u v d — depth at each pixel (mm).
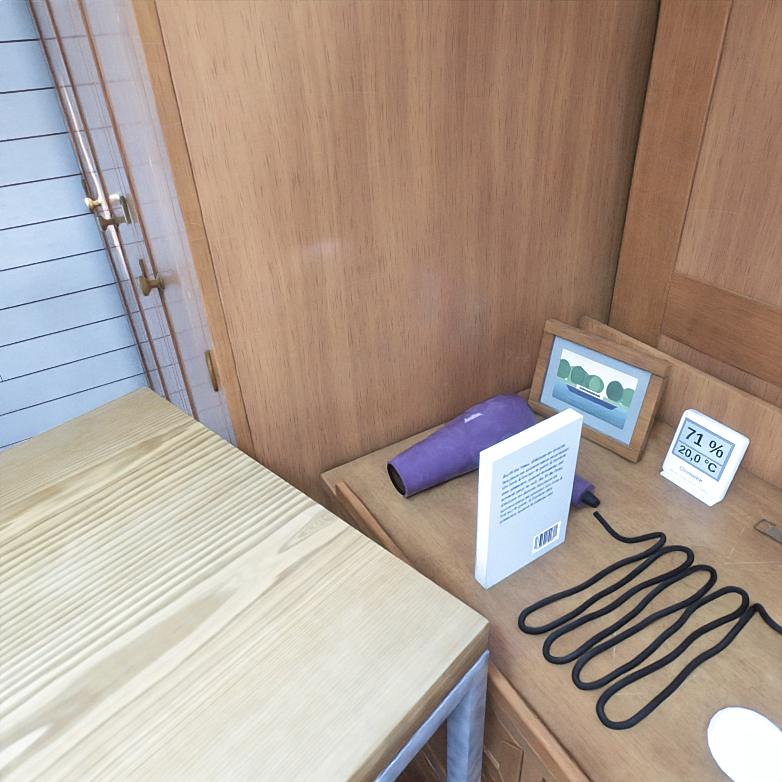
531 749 480
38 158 1317
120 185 840
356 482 749
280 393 688
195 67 499
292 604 451
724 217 697
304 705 386
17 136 1280
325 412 735
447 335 782
